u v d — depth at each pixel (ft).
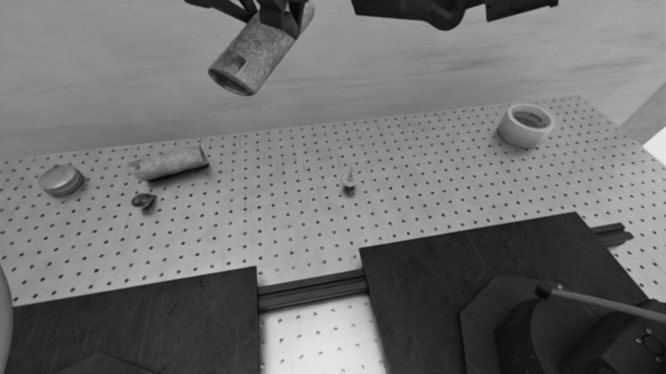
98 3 1.746
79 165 1.885
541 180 1.856
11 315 0.462
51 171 1.746
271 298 1.277
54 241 1.543
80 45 1.908
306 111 2.635
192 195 1.745
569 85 2.927
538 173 1.894
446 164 1.933
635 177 1.883
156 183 1.799
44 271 1.440
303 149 2.005
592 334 0.902
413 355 1.129
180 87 2.252
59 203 1.696
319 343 1.257
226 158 1.941
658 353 0.741
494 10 0.384
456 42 2.344
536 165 1.939
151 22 1.872
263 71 0.828
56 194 1.710
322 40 2.149
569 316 0.975
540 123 2.089
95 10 1.771
